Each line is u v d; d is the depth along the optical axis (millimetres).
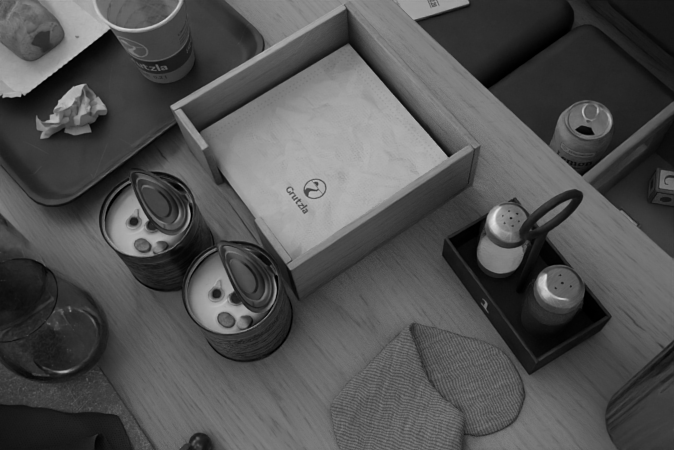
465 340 651
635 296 664
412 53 779
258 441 629
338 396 633
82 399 647
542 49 1163
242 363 656
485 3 1162
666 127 963
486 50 1127
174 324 673
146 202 600
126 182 650
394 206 640
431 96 674
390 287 677
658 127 931
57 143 749
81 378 655
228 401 643
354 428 624
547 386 636
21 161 742
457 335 654
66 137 752
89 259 702
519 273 673
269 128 716
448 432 609
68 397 649
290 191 689
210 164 685
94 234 712
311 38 719
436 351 648
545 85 1098
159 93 768
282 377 649
